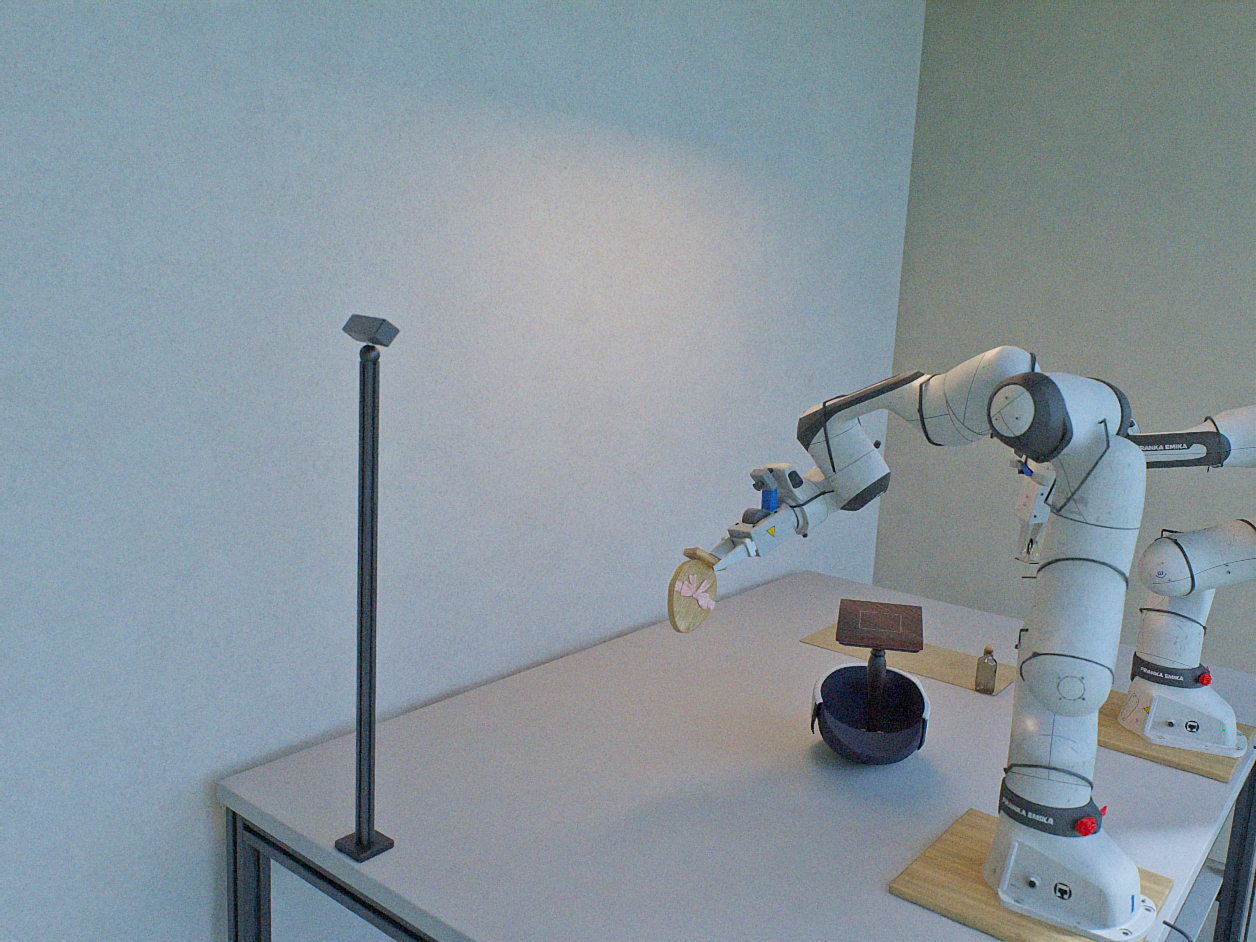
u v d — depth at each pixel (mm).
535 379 2166
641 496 2504
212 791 1718
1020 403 1344
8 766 1460
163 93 1491
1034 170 3115
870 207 3185
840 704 1957
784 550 3081
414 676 2026
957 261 3290
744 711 2044
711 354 2644
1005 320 3213
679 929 1336
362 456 1388
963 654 2434
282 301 1687
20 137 1357
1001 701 2165
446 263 1938
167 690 1630
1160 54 2873
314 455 1777
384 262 1830
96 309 1464
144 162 1485
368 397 1366
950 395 1507
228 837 1667
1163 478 2972
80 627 1511
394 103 1798
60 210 1408
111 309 1480
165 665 1622
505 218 2036
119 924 1624
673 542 2635
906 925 1369
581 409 2291
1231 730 1937
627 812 1627
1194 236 2864
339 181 1737
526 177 2063
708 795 1696
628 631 2543
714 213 2566
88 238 1441
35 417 1422
